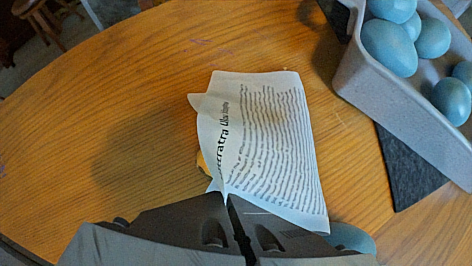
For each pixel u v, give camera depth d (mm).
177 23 219
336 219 166
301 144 144
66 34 1132
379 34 159
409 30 172
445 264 146
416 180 174
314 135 187
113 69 198
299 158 134
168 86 195
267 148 122
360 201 171
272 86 187
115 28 216
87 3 466
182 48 208
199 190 169
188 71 200
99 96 189
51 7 993
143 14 223
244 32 218
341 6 240
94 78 195
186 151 178
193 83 197
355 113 197
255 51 211
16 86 998
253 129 128
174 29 216
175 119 185
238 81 191
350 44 140
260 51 211
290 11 233
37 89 189
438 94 165
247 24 222
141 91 192
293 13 233
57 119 179
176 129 183
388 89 137
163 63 202
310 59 212
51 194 156
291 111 166
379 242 159
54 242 142
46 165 164
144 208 162
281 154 127
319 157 182
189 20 221
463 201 171
